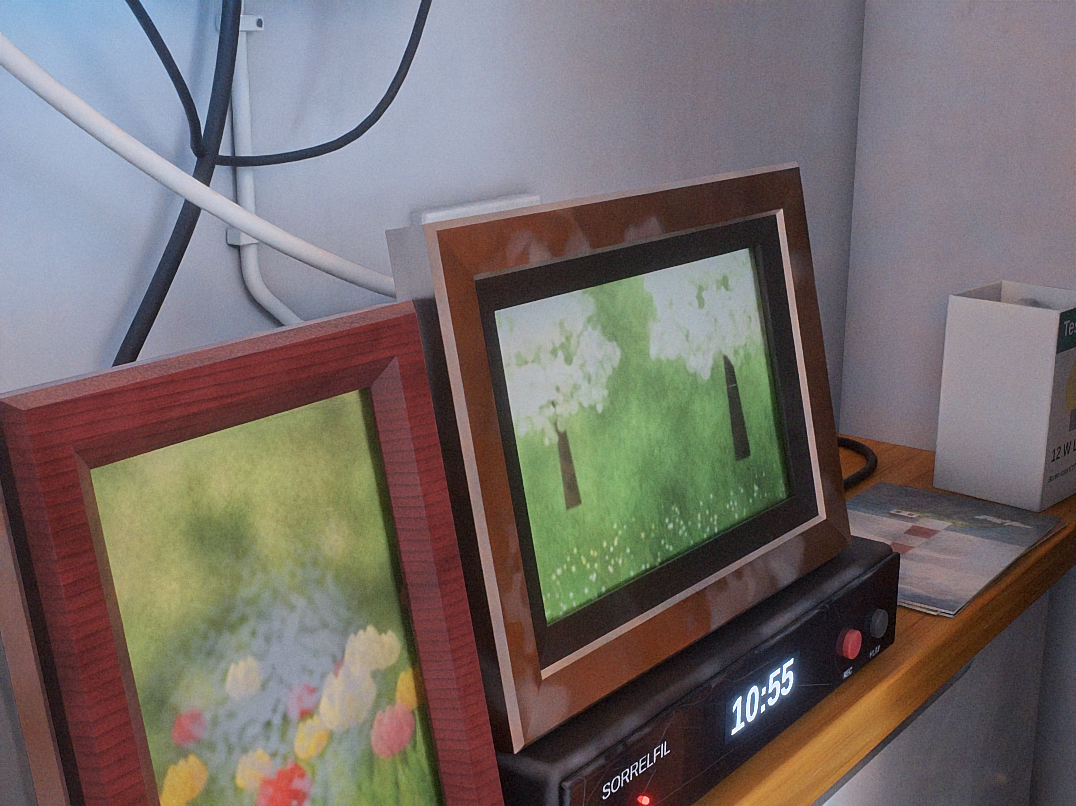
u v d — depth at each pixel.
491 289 0.458
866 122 1.011
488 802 0.443
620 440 0.520
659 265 0.532
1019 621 0.828
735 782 0.547
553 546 0.488
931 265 1.005
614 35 0.768
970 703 0.782
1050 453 0.830
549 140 0.737
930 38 0.973
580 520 0.500
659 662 0.511
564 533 0.493
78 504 0.335
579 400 0.503
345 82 0.618
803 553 0.592
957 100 0.971
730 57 0.865
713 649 0.535
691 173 0.851
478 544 0.445
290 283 0.611
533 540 0.481
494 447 0.451
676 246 0.538
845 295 1.044
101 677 0.338
